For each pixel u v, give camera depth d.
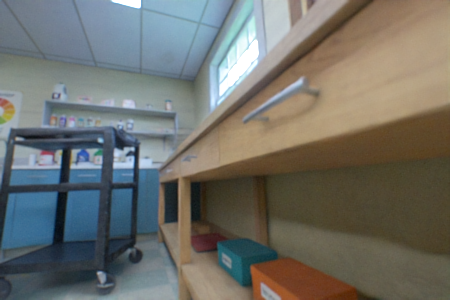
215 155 0.696
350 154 0.444
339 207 0.947
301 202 1.169
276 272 0.765
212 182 2.607
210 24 2.443
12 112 2.727
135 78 3.388
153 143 3.309
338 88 0.267
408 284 0.697
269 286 0.722
